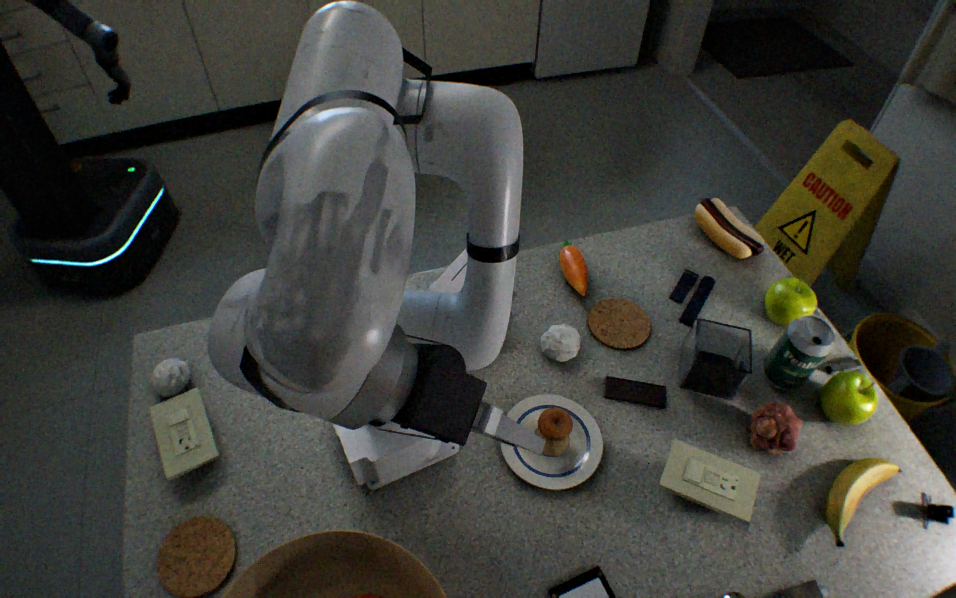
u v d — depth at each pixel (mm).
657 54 2856
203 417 741
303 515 705
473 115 461
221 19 2037
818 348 742
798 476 747
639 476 746
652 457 763
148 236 1880
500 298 527
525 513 713
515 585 660
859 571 667
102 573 1315
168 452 709
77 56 1950
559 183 2255
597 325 890
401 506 715
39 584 1284
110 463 1495
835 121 2610
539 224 2108
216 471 736
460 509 715
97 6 1846
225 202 2151
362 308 289
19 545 1339
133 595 634
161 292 1872
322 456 754
